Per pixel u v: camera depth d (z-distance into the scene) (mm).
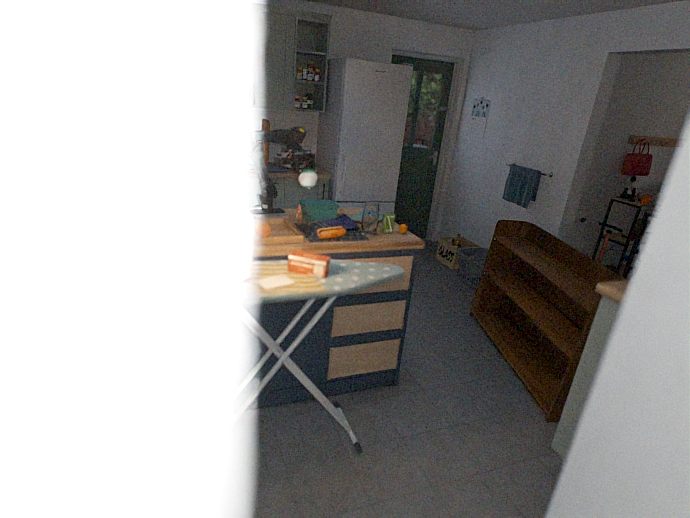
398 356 2477
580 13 3225
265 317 2069
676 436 889
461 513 1804
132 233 191
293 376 2260
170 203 192
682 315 866
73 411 212
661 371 910
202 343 223
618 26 3011
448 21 4069
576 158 3381
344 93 3473
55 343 197
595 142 3365
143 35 166
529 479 2002
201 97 181
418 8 3611
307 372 2284
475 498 1879
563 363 2732
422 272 4264
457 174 4814
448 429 2258
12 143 163
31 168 169
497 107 4169
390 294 2289
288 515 1725
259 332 1761
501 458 2106
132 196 185
